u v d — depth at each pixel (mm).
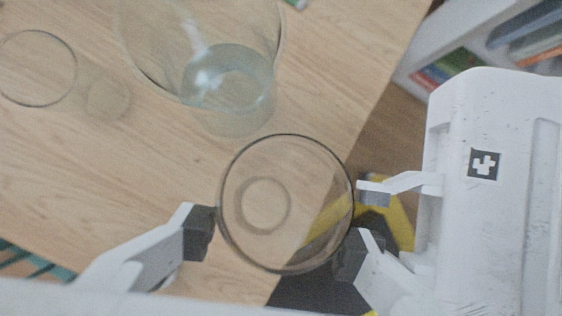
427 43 957
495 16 642
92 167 292
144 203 299
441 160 146
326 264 768
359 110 337
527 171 118
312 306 761
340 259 93
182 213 87
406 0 348
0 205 279
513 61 772
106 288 56
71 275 553
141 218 298
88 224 291
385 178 920
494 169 120
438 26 947
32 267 944
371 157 1131
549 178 119
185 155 306
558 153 119
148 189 300
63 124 288
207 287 308
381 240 133
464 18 785
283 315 51
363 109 337
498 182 119
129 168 297
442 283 121
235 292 312
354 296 779
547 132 121
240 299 313
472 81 124
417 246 149
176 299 51
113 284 57
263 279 317
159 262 76
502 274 117
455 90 128
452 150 125
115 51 297
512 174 119
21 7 284
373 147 1133
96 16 294
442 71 1000
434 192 130
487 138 121
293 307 753
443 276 121
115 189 295
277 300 747
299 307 755
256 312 51
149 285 76
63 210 287
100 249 292
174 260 82
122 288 56
